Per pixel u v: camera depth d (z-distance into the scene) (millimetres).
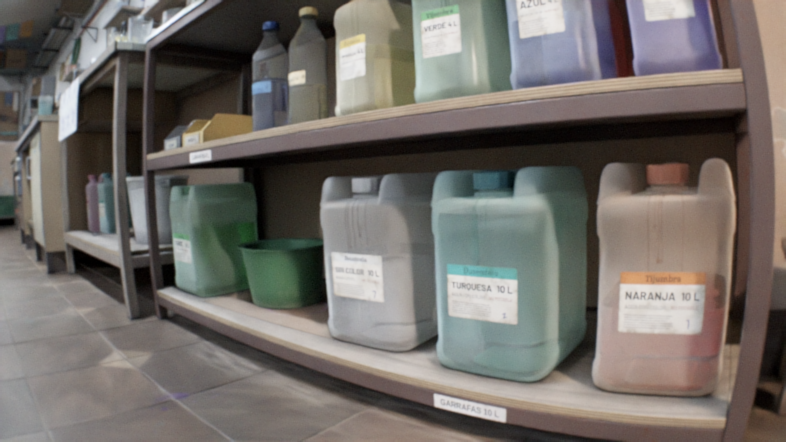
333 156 1363
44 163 1830
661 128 845
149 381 817
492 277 665
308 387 865
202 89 1832
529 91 577
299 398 812
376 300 817
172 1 1923
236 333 991
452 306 707
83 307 1315
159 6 1948
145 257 1303
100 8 2748
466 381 670
